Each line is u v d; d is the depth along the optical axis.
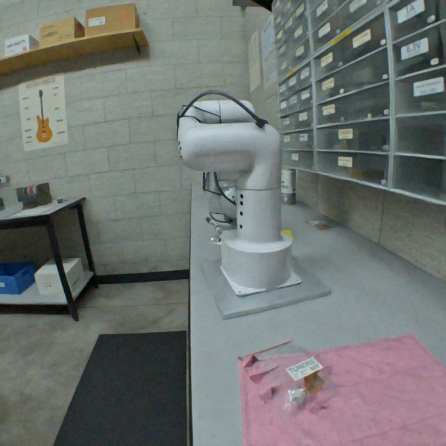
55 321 1.709
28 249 2.115
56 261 1.572
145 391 1.156
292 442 0.189
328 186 0.905
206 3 1.697
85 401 1.062
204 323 0.382
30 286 1.873
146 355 1.416
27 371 1.203
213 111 0.539
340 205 0.833
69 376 1.215
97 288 2.212
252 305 0.402
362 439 0.179
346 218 0.801
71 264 1.877
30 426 0.871
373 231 0.661
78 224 2.110
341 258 0.570
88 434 0.886
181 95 1.909
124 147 1.977
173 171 2.078
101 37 1.471
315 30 0.556
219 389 0.261
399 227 0.553
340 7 0.428
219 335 0.353
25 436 0.816
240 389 0.257
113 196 2.079
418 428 0.173
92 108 1.852
